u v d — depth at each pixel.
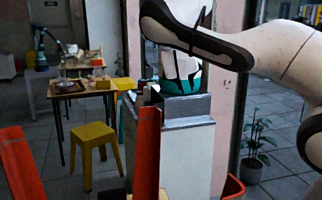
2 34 5.843
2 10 5.691
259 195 1.987
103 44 4.386
